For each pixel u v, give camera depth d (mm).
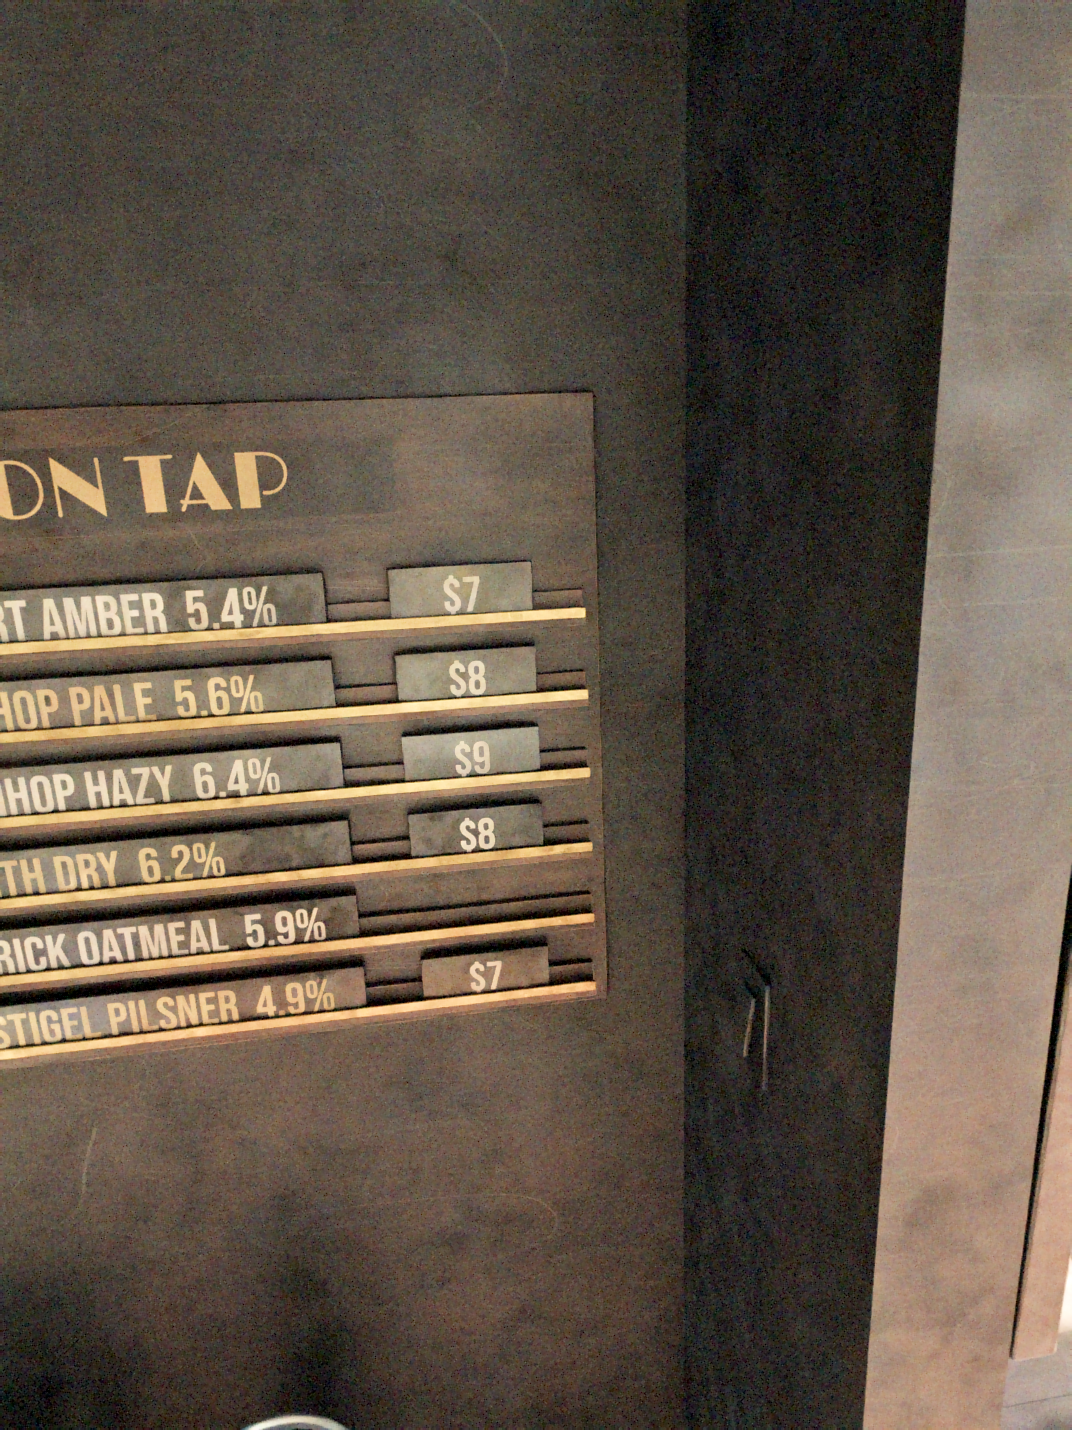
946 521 531
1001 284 500
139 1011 1017
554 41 857
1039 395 519
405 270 889
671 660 1034
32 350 860
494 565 946
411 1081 1127
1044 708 573
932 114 496
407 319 901
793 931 780
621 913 1109
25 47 799
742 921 910
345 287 885
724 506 868
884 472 574
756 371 766
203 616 917
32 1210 1096
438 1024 1112
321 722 957
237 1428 1227
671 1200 1235
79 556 902
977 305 501
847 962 681
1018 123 479
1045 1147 670
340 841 1000
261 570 931
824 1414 796
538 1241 1220
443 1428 1280
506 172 880
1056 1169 676
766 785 816
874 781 618
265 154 846
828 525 657
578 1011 1136
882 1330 693
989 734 572
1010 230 493
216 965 1011
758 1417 983
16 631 894
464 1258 1209
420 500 936
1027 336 510
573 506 961
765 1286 926
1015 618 554
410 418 914
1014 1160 668
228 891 990
